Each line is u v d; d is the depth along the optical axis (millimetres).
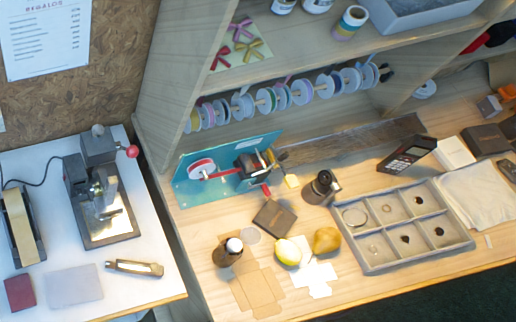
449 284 2180
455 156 1383
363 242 1300
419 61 1303
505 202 1355
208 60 925
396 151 1315
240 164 1296
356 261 1284
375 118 1469
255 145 1283
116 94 1364
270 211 1324
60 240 1351
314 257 1286
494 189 1370
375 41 1089
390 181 1382
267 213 1321
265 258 1284
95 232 1330
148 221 1377
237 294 1242
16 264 1269
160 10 1081
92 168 1314
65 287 1296
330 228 1264
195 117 1298
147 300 1284
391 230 1315
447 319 2110
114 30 1120
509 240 1314
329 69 1244
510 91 1462
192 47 966
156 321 1966
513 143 1421
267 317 1221
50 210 1388
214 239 1304
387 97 1430
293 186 1236
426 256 1293
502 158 1416
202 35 912
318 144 1345
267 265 1276
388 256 1285
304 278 1262
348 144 1345
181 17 983
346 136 1356
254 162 1319
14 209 1253
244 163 1284
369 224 1321
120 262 1305
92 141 1180
